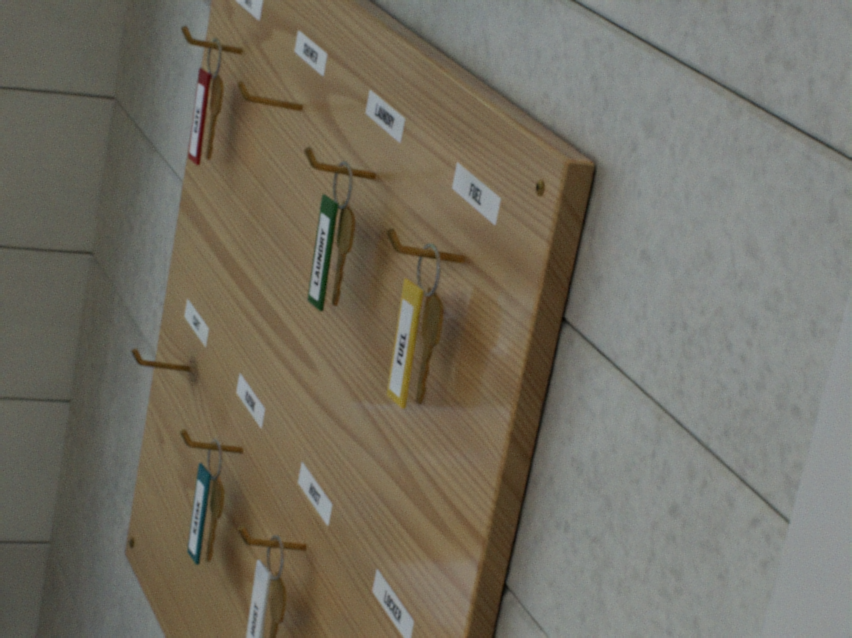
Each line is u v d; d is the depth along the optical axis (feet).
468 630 3.473
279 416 4.382
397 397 3.621
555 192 3.256
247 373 4.591
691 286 2.979
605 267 3.220
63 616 6.238
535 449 3.406
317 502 4.142
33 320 6.189
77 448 6.195
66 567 6.237
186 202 5.092
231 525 4.634
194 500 4.664
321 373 4.165
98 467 5.959
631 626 3.083
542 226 3.292
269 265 4.495
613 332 3.185
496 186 3.457
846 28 2.660
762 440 2.786
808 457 2.614
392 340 3.834
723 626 2.850
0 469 6.319
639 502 3.082
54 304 6.194
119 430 5.773
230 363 4.705
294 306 4.334
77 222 6.129
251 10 4.703
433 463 3.632
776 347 2.768
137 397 5.623
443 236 3.647
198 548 4.625
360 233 4.012
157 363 4.954
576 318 3.299
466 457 3.507
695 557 2.927
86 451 6.095
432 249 3.688
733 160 2.893
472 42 3.727
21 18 5.865
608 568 3.158
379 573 3.826
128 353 5.731
